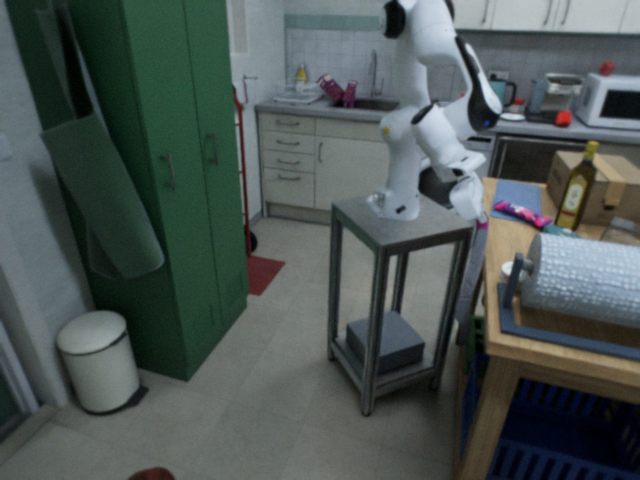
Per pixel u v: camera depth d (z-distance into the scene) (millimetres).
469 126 1021
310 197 3256
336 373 1996
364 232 1471
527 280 971
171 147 1513
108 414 1769
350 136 2938
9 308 1560
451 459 1621
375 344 1600
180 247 1667
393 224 1514
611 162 1535
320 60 3324
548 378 1023
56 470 1557
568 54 2810
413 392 1904
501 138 2587
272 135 3119
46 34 1245
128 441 1666
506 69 2960
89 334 1642
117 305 1837
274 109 2980
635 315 848
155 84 1382
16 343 1661
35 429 1707
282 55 3360
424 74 1350
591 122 2534
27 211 1510
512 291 975
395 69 1351
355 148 2966
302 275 2730
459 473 1235
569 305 884
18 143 1439
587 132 2449
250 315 2365
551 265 869
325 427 1736
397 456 1628
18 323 1588
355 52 3217
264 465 1587
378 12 3054
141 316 1819
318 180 3169
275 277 2705
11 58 1371
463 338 1296
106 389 1713
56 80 1394
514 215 1464
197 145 1664
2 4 1319
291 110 2944
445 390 1917
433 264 2875
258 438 1687
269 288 2597
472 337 1811
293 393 1888
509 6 2528
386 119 1360
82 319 1719
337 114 2856
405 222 1530
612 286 839
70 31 1273
